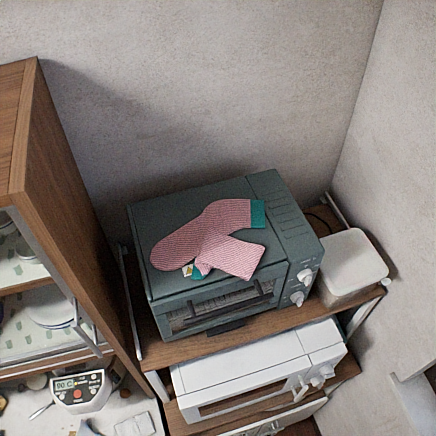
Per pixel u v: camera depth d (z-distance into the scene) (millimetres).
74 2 515
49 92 598
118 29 571
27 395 1080
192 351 807
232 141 841
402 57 674
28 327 761
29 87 487
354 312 1129
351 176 972
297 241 723
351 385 1259
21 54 545
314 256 708
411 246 793
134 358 872
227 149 855
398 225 824
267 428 1553
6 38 518
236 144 852
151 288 656
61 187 547
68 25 539
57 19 526
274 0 614
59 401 865
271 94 773
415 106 678
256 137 855
